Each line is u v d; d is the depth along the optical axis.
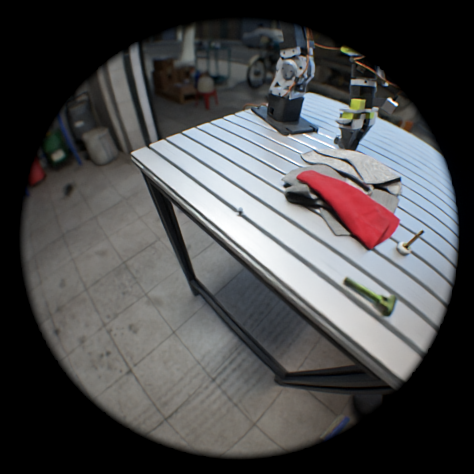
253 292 1.149
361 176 0.349
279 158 0.435
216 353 0.943
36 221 1.428
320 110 0.669
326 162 0.397
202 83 2.686
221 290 1.150
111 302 1.071
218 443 0.700
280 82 0.476
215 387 0.849
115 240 1.341
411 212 0.346
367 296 0.234
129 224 1.437
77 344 0.909
